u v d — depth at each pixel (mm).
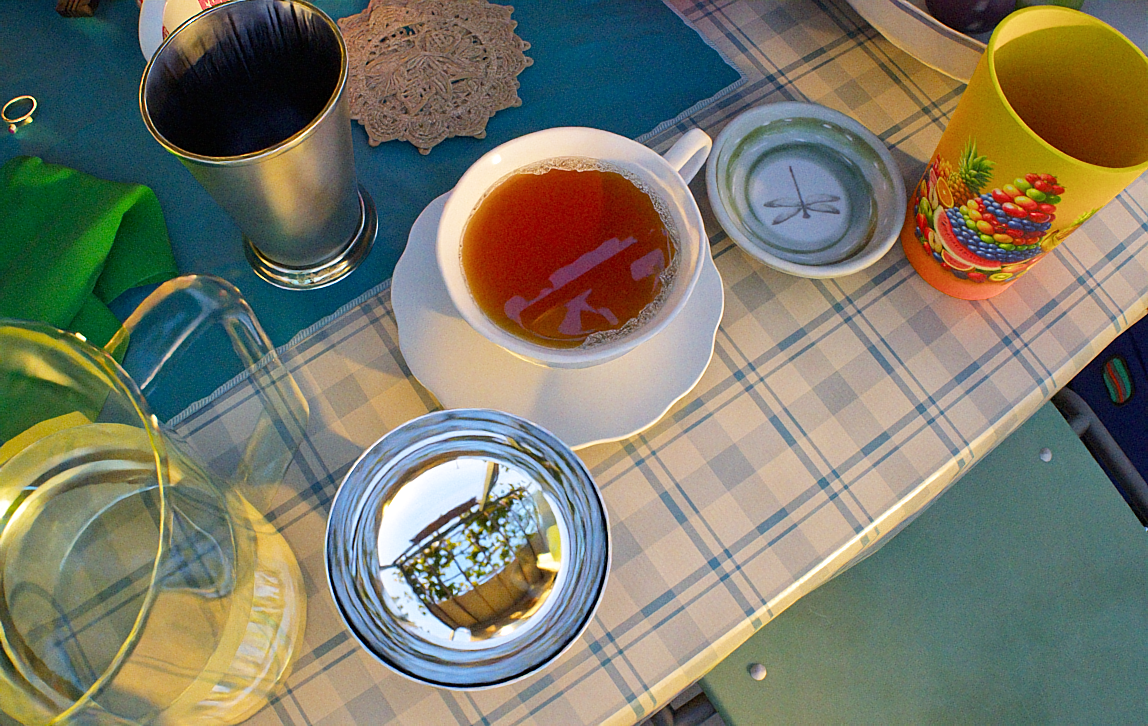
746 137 436
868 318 419
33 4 485
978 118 333
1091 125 364
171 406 397
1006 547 677
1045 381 410
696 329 399
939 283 420
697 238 363
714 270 405
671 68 468
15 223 427
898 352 413
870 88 468
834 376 409
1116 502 691
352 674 359
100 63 467
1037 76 366
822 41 479
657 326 348
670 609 371
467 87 457
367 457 332
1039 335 418
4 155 446
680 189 371
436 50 466
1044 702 634
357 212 412
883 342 415
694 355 393
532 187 381
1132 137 340
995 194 346
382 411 399
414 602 342
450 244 364
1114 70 340
